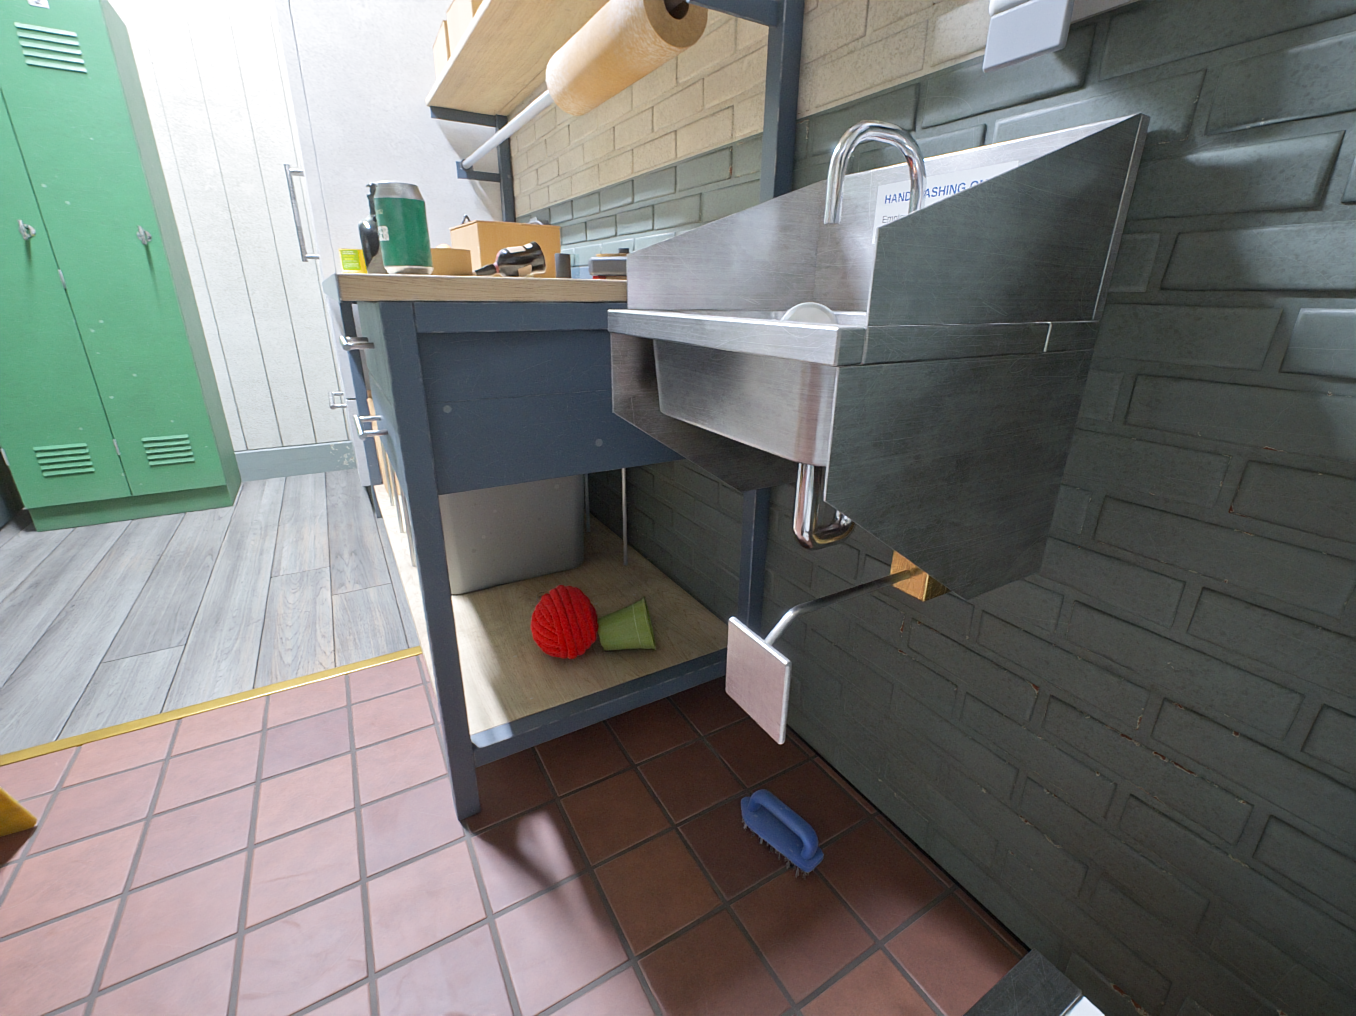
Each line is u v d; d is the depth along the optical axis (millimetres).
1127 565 647
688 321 615
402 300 743
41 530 2191
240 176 2462
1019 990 559
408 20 1998
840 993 778
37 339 2025
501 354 866
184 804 1049
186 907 875
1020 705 783
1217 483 568
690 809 1052
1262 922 592
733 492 1291
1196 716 613
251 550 2062
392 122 2059
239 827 1006
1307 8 471
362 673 1412
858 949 831
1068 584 704
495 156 2253
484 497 1441
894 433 505
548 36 1489
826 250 913
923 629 902
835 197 651
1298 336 504
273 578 1866
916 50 762
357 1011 752
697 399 696
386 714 1277
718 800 1072
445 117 2093
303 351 2756
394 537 1839
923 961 817
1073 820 746
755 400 598
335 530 2242
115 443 2205
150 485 2299
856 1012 758
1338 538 503
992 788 846
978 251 491
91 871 927
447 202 2217
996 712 818
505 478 925
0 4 1776
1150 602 632
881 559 958
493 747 1012
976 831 878
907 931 855
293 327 2710
